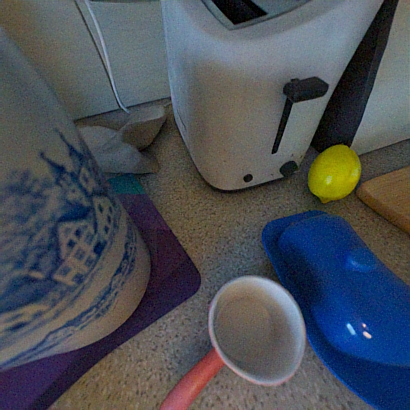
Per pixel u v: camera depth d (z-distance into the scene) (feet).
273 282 0.572
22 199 0.266
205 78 0.658
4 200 0.251
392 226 0.916
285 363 0.501
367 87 0.879
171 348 0.693
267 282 0.581
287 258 0.788
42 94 0.300
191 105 0.840
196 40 0.638
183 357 0.678
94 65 1.266
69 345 0.582
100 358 0.679
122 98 1.465
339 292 0.605
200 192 1.063
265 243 0.837
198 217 0.978
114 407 0.632
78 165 0.364
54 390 0.658
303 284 0.717
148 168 1.122
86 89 1.343
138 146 1.096
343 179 0.844
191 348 0.691
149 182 1.113
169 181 1.112
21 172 0.258
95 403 0.640
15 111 0.253
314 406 0.623
